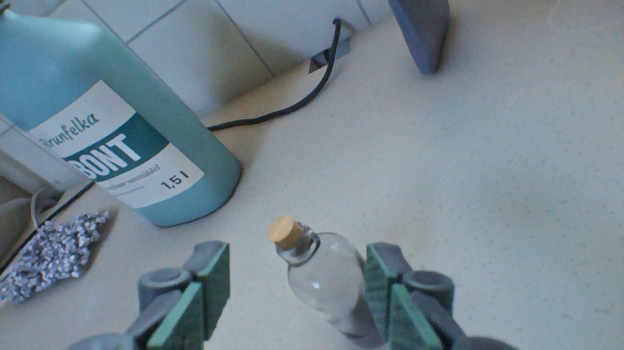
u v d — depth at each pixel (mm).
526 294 206
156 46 549
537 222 226
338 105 425
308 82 499
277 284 308
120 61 344
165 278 122
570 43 299
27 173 766
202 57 556
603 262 196
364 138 364
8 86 334
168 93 384
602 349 175
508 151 268
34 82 320
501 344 90
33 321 501
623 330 175
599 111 249
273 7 498
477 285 223
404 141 331
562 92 274
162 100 372
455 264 238
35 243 589
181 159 382
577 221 215
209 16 513
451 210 263
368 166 336
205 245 153
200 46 544
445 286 121
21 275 540
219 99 605
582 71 276
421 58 344
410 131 335
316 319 268
